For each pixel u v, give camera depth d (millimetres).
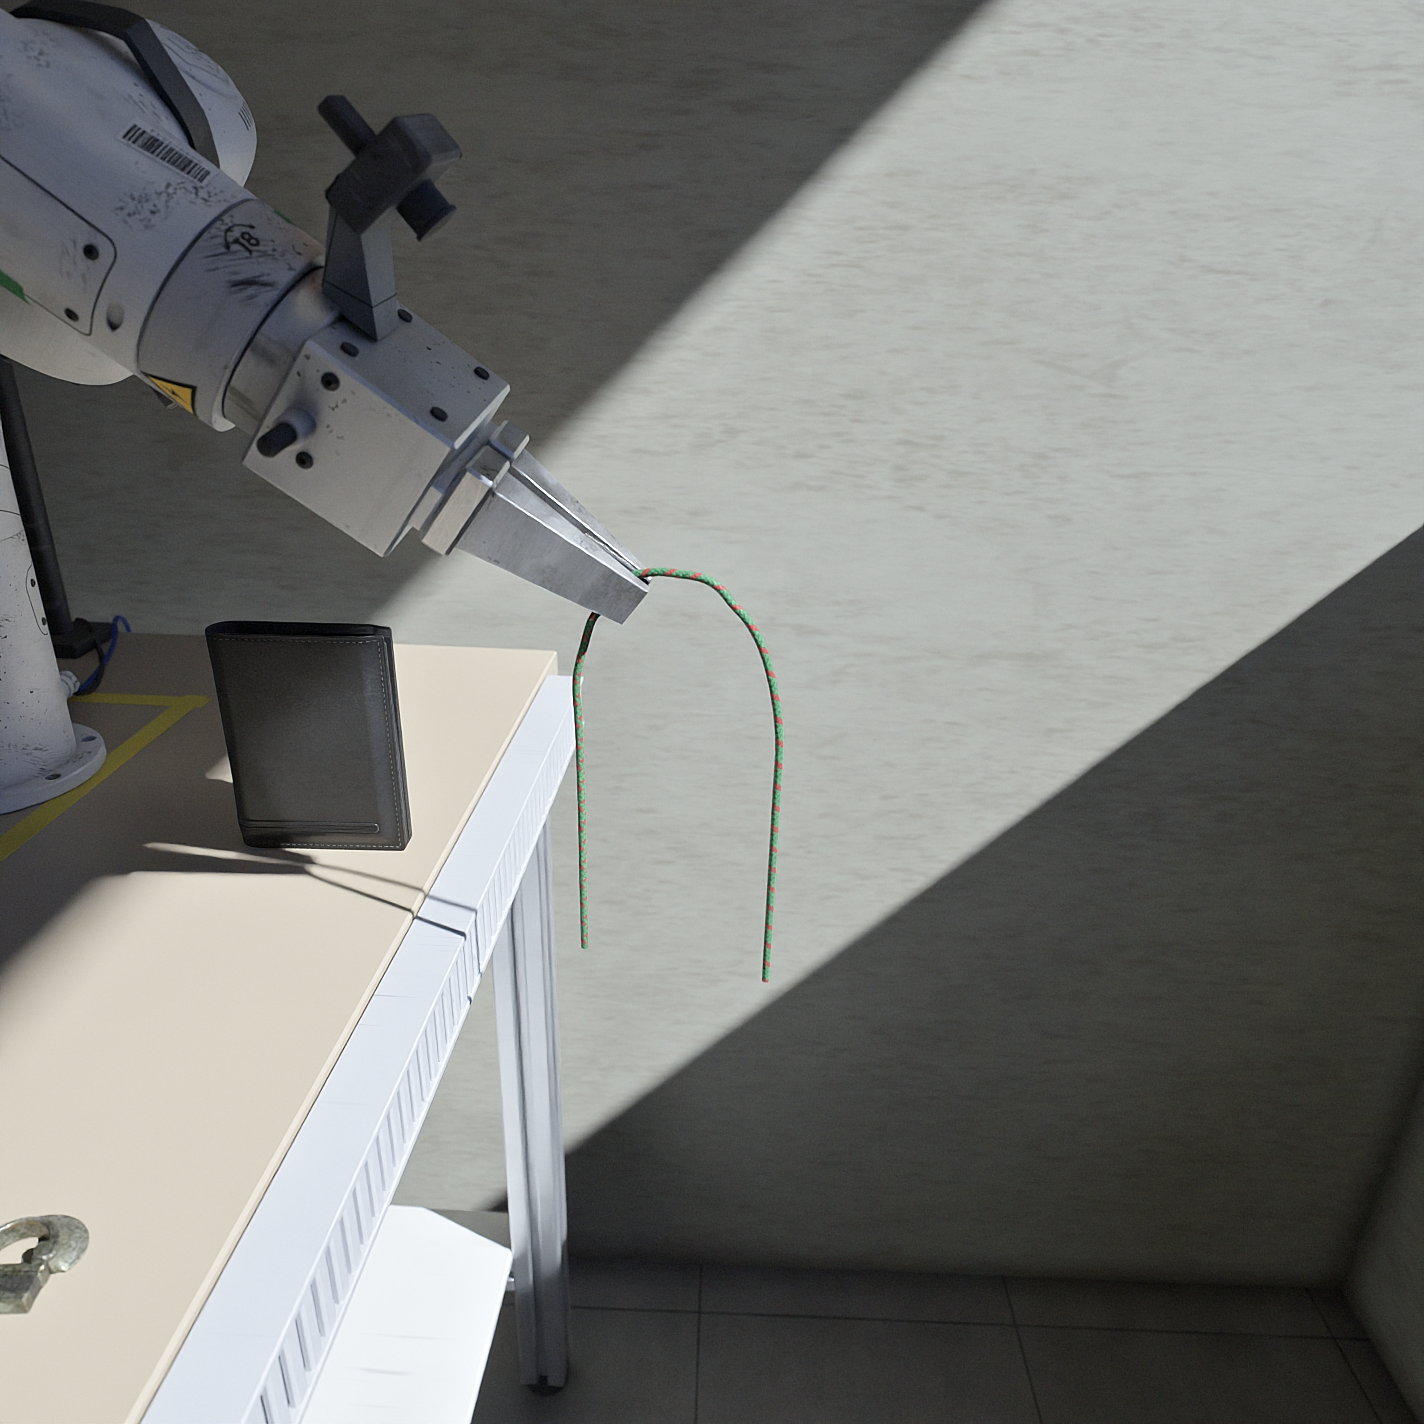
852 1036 1206
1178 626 996
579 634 1014
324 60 825
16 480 804
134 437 948
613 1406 1189
